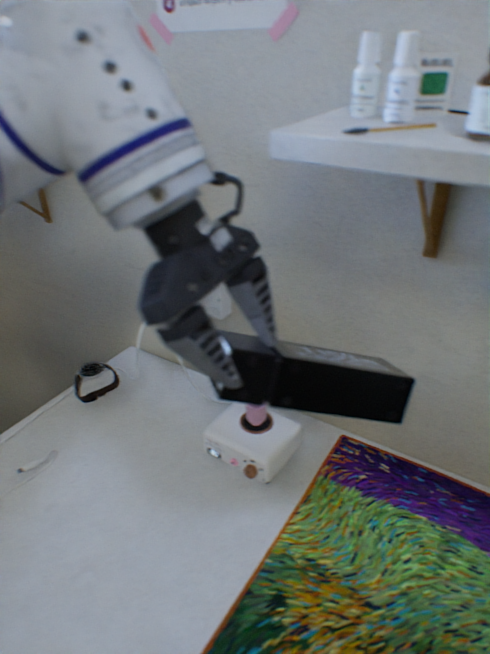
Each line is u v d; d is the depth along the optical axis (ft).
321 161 1.346
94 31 1.063
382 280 2.063
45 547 2.012
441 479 2.275
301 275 2.277
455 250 1.842
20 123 1.124
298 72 1.857
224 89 2.057
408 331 2.106
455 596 1.810
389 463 2.363
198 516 2.128
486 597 1.805
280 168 2.083
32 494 2.243
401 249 1.955
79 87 1.081
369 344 2.247
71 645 1.690
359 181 1.922
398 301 2.067
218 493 2.231
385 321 2.146
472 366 2.019
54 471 2.358
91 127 1.110
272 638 1.696
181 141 1.176
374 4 1.619
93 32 1.062
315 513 2.125
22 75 1.084
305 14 1.750
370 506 2.151
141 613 1.779
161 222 1.252
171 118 1.165
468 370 2.037
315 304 2.310
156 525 2.093
